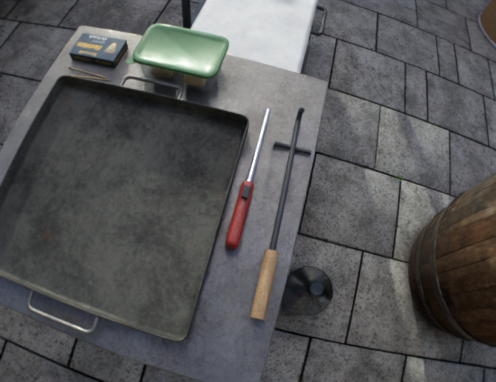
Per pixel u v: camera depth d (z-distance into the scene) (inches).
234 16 32.84
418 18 80.07
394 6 80.66
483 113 69.97
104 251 20.90
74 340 45.84
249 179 22.52
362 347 50.92
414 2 82.85
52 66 26.02
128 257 20.92
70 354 45.03
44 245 20.57
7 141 23.14
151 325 19.54
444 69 73.63
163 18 70.61
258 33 32.17
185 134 24.46
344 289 52.55
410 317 51.58
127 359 45.77
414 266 51.45
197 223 22.17
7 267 19.71
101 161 23.13
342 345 49.26
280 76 27.36
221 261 21.52
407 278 54.04
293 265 53.36
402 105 67.51
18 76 62.59
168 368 18.79
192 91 26.04
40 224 21.05
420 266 48.96
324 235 55.62
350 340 49.63
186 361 19.05
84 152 23.26
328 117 64.25
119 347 18.93
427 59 74.11
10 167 21.11
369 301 52.15
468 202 40.57
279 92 26.73
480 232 35.18
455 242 39.86
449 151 65.17
